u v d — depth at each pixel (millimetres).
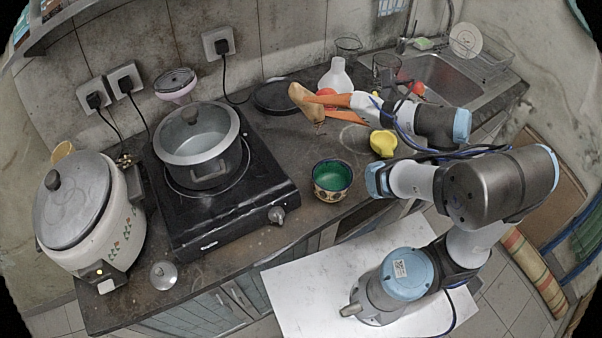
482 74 1054
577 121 840
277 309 548
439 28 1239
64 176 401
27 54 308
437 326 509
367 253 631
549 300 1000
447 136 436
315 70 984
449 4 759
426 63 1153
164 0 561
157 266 522
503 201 230
